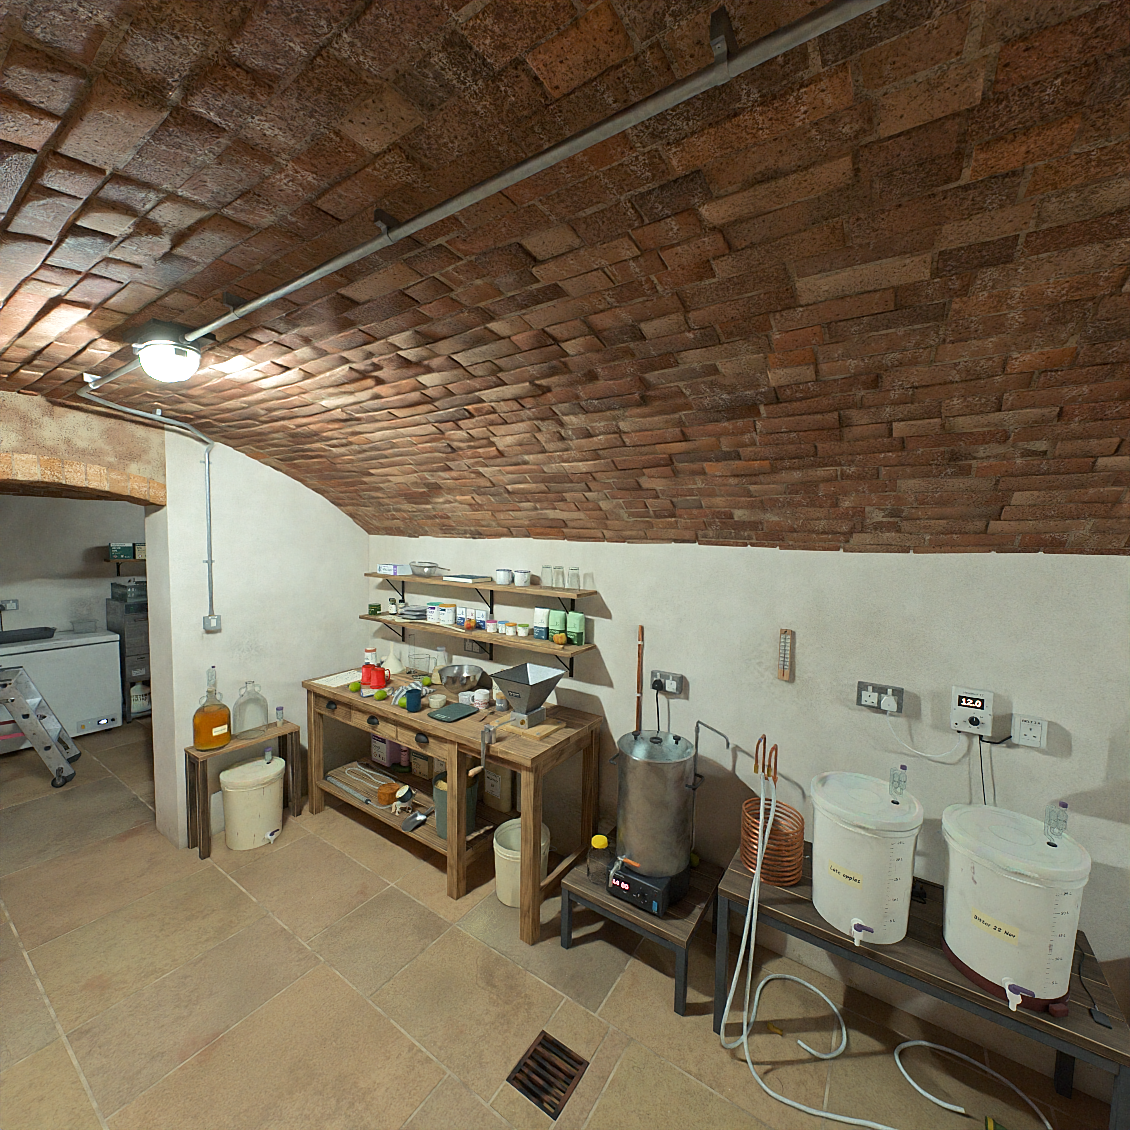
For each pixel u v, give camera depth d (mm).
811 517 1844
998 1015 1338
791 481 1721
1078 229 786
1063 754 1601
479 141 711
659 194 798
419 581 3000
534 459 2085
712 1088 1603
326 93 631
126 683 4432
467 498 2617
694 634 2269
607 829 2577
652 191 801
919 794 1820
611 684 2525
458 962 2052
